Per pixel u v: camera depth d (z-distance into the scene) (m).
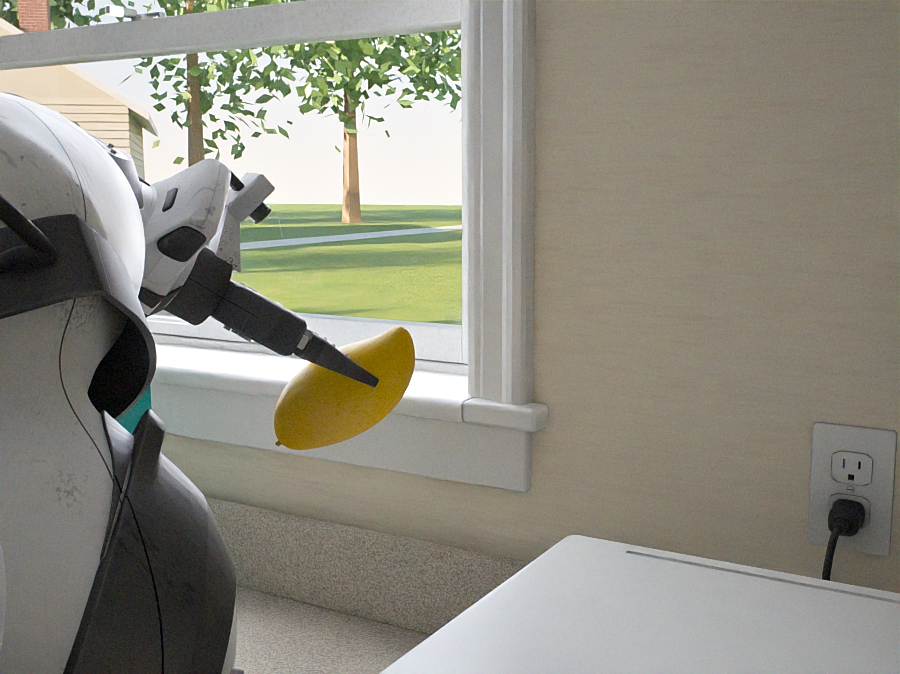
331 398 0.790
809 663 0.646
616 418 1.017
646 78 0.955
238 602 1.212
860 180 0.873
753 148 0.914
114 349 0.370
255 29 1.306
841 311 0.896
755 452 0.951
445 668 0.642
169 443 1.341
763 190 0.915
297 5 1.268
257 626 1.146
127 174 0.604
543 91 1.008
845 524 0.870
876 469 0.894
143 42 1.407
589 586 0.770
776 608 0.729
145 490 0.265
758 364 0.938
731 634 0.688
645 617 0.715
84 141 0.335
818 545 0.933
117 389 0.371
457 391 1.113
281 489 1.253
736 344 0.946
